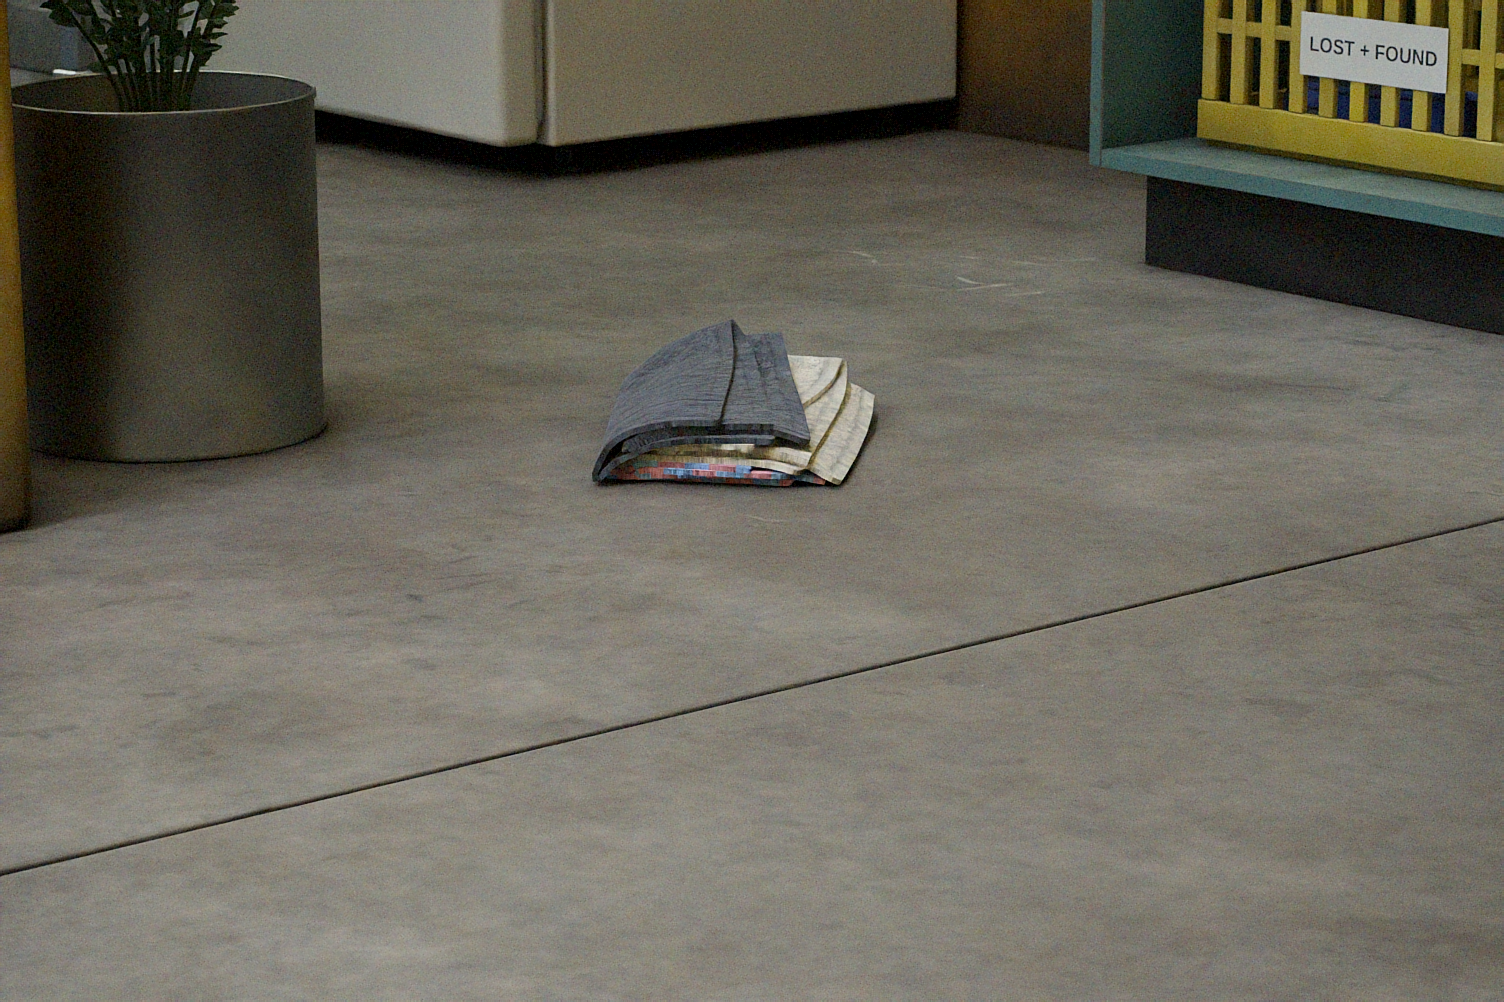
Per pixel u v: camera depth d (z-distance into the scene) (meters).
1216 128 3.204
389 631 2.143
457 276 3.216
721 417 2.483
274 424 2.581
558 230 3.438
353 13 3.826
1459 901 1.703
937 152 3.886
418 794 1.857
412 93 3.762
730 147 3.925
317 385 2.628
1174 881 1.730
